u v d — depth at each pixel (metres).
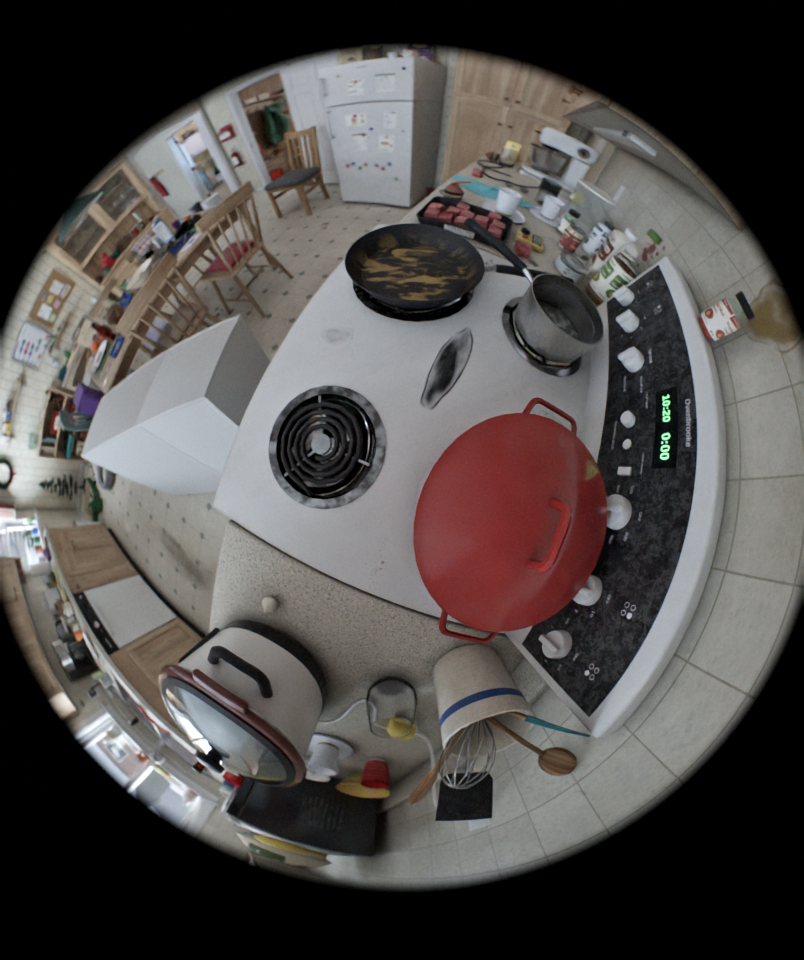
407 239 0.366
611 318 0.316
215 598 0.338
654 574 0.145
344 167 0.963
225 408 0.540
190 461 0.756
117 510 1.232
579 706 0.131
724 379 0.101
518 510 0.201
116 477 1.253
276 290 1.354
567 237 0.349
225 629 0.284
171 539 1.226
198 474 0.893
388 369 0.372
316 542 0.353
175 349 0.550
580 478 0.208
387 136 0.598
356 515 0.357
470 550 0.202
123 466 0.652
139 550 1.212
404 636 0.338
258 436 0.364
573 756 0.093
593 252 0.383
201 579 1.211
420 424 0.366
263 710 0.160
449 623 0.343
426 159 0.942
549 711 0.201
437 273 0.367
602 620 0.184
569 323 0.363
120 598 0.748
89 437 0.470
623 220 0.259
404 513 0.357
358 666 0.333
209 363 0.490
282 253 1.388
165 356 0.546
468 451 0.223
